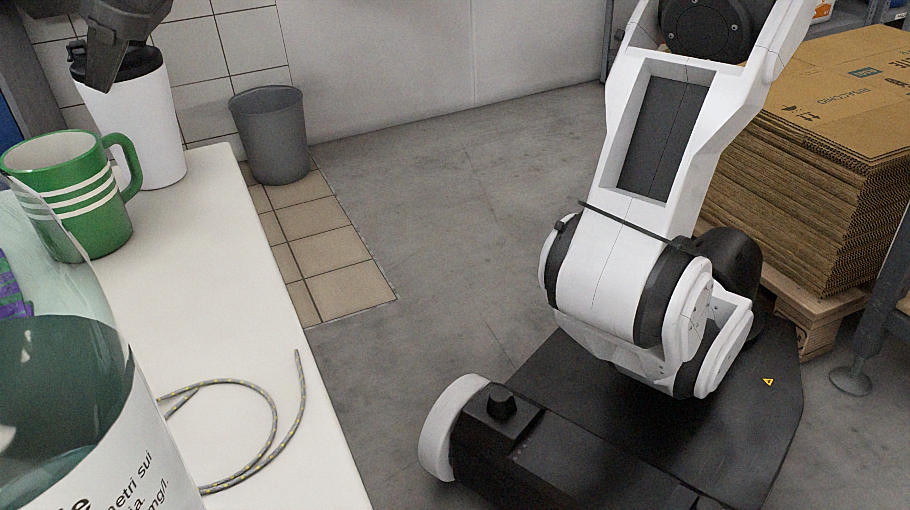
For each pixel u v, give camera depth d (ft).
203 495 1.265
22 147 1.876
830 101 4.625
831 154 4.149
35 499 0.519
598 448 3.463
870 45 5.476
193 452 1.349
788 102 4.646
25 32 6.144
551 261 2.606
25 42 6.014
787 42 2.321
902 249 3.859
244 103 7.192
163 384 1.510
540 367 4.055
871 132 4.216
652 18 2.592
